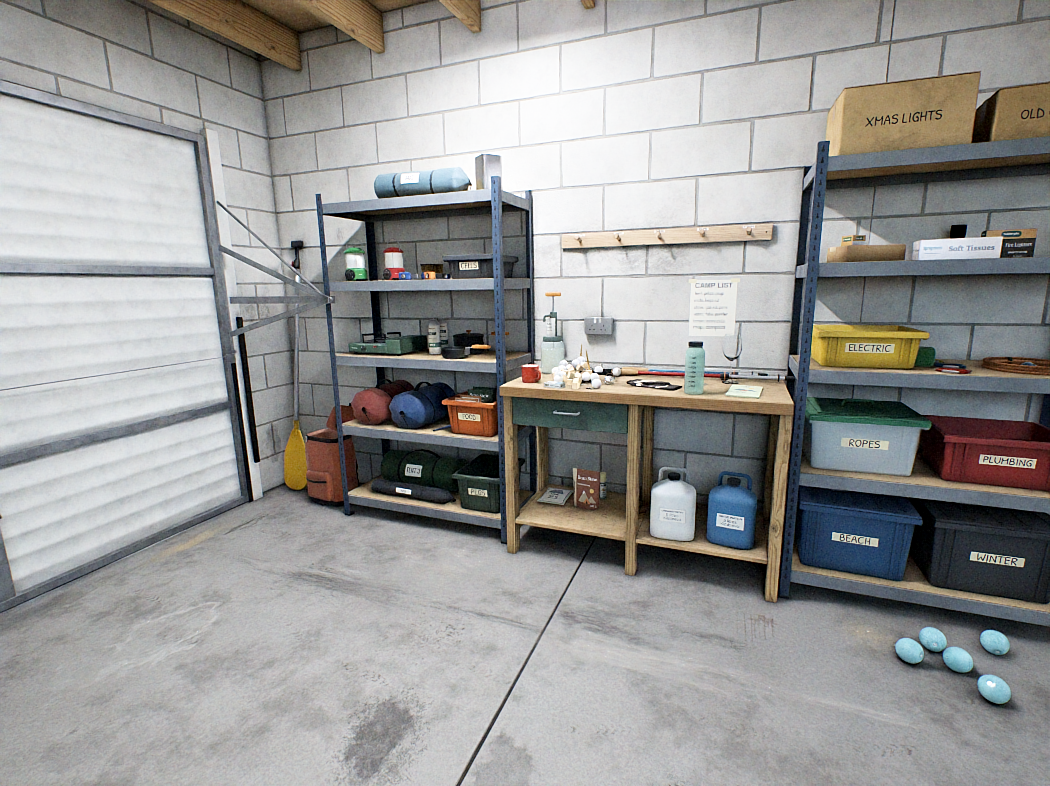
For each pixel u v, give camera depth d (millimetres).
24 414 2224
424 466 3050
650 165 2500
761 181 2339
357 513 3078
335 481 3127
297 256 3332
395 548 2659
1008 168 2000
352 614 2128
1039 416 2134
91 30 2375
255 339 3284
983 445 1892
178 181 2775
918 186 2137
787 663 1816
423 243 3024
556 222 2715
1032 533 1861
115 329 2532
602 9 2445
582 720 1593
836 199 2249
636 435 2238
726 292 2477
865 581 2073
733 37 2275
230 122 3041
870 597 2185
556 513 2608
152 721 1616
